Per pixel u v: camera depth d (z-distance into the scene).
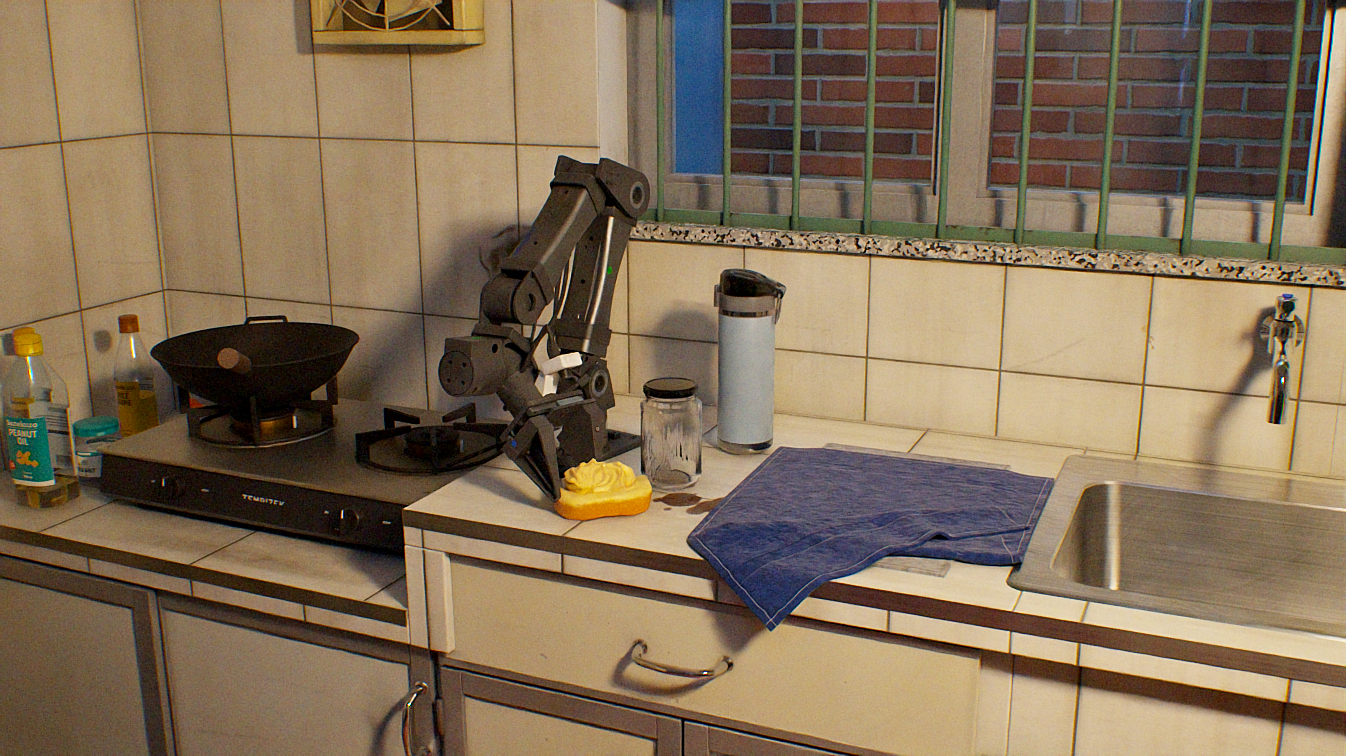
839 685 1.483
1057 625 1.345
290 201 2.370
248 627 1.859
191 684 1.937
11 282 2.214
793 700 1.512
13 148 2.190
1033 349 1.889
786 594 1.441
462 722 1.725
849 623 1.444
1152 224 1.885
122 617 1.937
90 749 2.043
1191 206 1.771
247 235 2.429
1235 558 1.698
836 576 1.444
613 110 2.131
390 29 2.130
